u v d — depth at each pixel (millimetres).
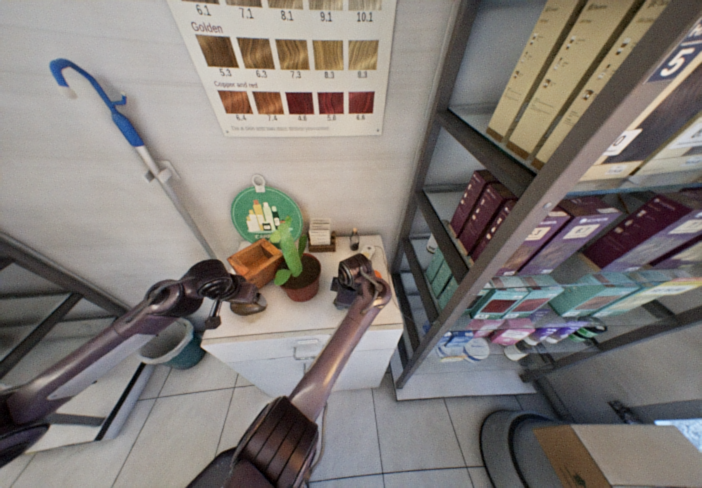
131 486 1069
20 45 511
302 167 721
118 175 708
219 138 644
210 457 1116
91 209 789
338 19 491
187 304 456
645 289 584
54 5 474
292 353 740
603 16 280
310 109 601
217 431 1178
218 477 887
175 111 594
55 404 404
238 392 1288
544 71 352
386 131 661
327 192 796
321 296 735
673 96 260
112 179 716
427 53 546
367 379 1087
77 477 1098
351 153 699
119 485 1073
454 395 1174
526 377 1202
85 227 841
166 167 687
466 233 539
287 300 724
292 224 829
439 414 1225
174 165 693
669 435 731
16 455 395
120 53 518
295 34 502
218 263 480
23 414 383
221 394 1283
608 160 307
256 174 726
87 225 835
